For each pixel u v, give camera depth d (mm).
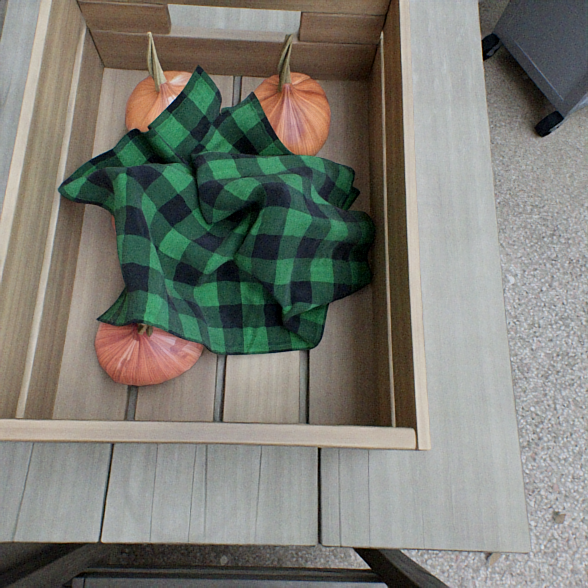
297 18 613
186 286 471
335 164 512
